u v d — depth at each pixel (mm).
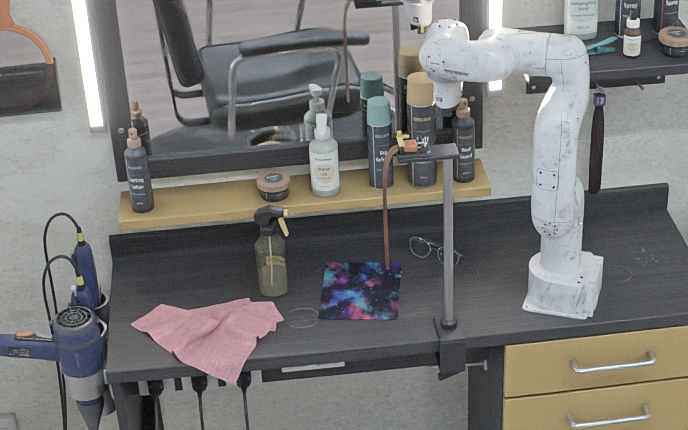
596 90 2797
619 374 2734
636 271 2798
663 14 2660
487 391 2930
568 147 2404
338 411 3221
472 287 2778
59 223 2871
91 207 2859
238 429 3219
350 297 2765
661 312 2674
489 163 2906
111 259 2932
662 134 2913
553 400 2751
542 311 2688
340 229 2930
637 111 2877
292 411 3206
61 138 2766
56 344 2625
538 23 2744
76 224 2765
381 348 2630
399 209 2930
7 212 2843
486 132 2865
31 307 2976
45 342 2631
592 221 2966
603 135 2855
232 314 2696
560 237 2520
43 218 2860
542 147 2416
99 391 2683
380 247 2918
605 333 2671
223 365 2606
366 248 2917
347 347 2628
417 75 2700
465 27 2506
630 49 2588
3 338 2622
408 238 2943
